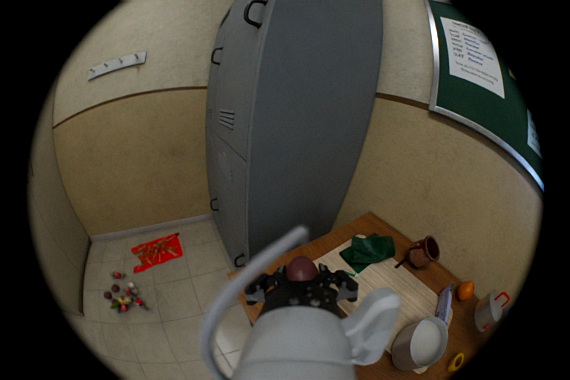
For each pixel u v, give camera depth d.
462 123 0.214
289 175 0.430
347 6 0.183
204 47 0.638
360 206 0.621
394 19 0.206
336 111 0.396
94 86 0.280
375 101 0.458
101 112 0.438
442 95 0.239
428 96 0.289
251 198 0.399
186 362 0.319
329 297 0.113
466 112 0.191
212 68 0.661
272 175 0.398
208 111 0.782
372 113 0.485
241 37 0.286
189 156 1.037
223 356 0.438
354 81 0.366
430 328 0.123
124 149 0.694
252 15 0.215
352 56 0.310
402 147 0.426
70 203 0.425
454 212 0.296
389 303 0.067
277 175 0.407
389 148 0.468
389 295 0.071
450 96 0.217
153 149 0.843
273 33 0.197
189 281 0.829
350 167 0.582
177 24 0.399
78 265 0.330
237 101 0.355
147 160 0.849
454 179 0.289
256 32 0.219
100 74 0.259
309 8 0.172
